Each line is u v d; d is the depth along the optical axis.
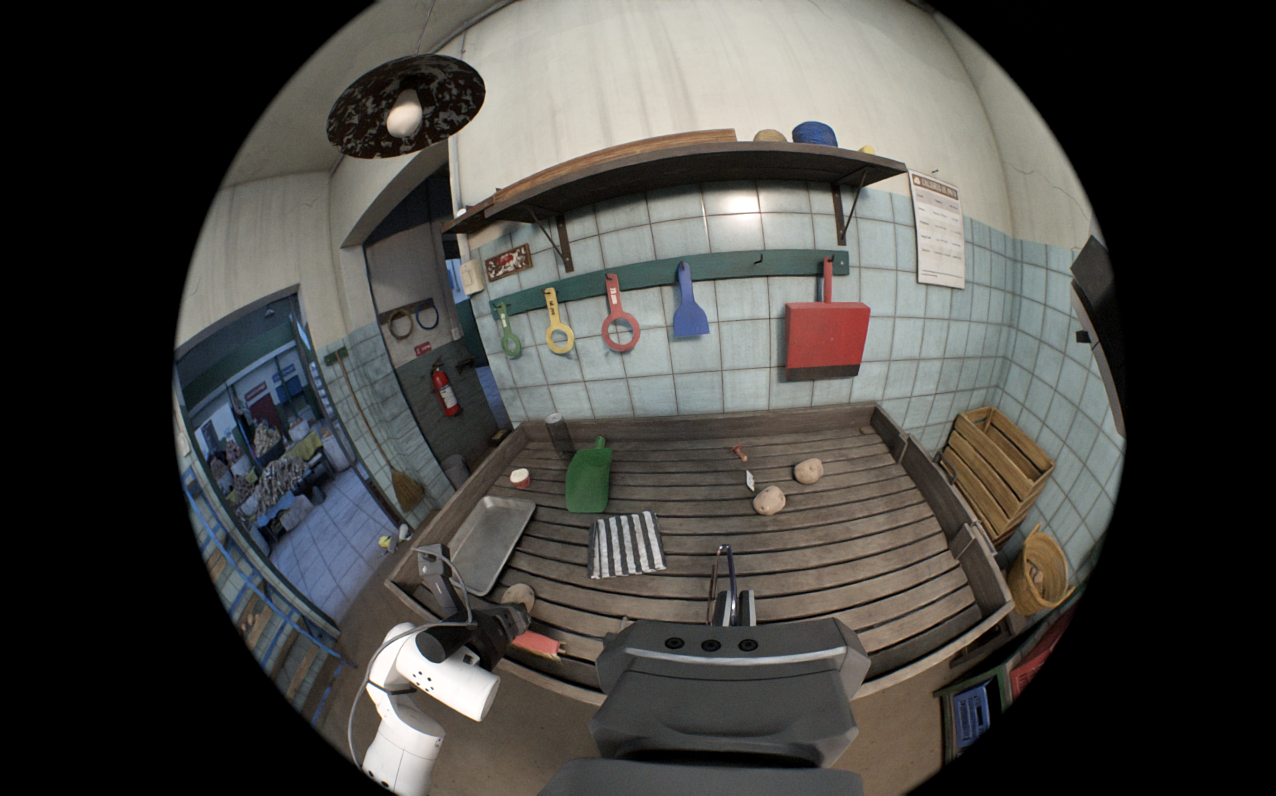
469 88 0.173
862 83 0.265
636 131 0.521
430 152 0.595
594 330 0.814
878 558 0.364
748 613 0.108
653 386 0.866
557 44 0.342
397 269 1.453
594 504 0.684
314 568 0.757
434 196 1.639
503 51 0.334
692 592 0.430
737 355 0.774
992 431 0.563
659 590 0.445
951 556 0.264
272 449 1.111
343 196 0.618
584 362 0.869
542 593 0.449
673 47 0.347
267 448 1.018
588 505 0.686
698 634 0.084
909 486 0.484
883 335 0.646
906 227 0.476
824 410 0.771
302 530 1.074
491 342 0.896
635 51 0.366
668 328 0.774
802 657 0.056
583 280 0.727
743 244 0.631
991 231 0.317
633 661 0.071
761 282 0.668
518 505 0.691
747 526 0.550
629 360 0.840
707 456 0.806
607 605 0.423
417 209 1.496
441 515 0.571
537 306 0.783
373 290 1.259
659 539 0.549
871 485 0.540
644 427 0.911
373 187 0.613
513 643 0.318
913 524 0.388
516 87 0.440
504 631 0.244
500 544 0.572
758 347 0.751
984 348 0.523
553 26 0.284
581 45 0.351
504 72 0.397
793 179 0.508
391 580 0.346
